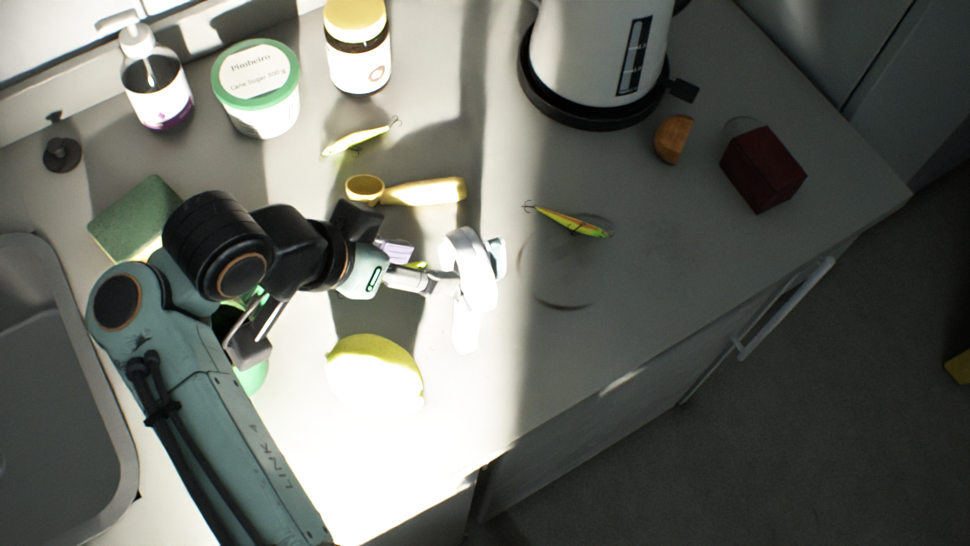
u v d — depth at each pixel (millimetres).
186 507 749
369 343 752
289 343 824
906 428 1721
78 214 885
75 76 900
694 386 1633
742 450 1695
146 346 412
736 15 1038
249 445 400
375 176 914
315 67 981
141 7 911
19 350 951
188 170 913
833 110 973
